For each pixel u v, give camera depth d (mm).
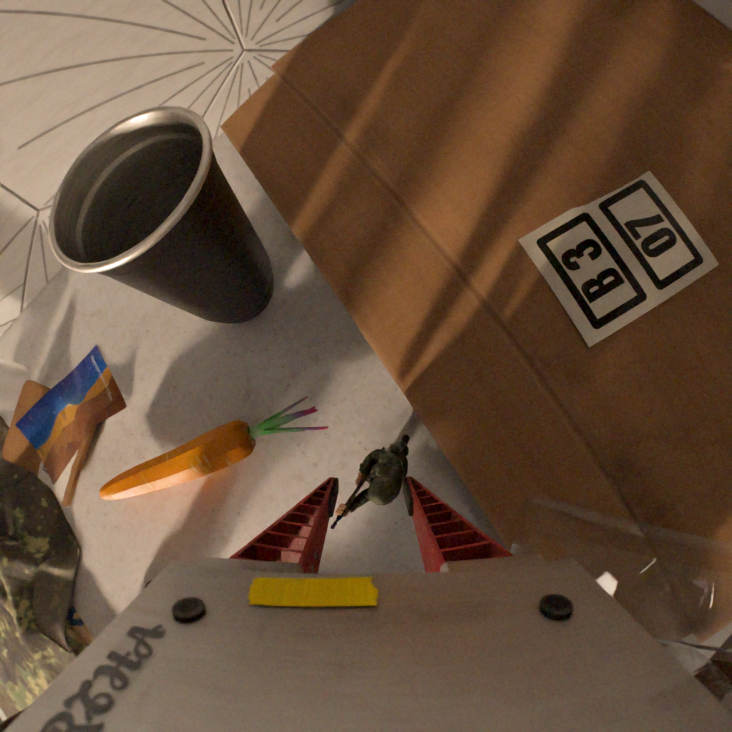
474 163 204
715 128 157
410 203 215
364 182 224
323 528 133
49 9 131
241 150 253
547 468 179
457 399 195
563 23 189
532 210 192
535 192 192
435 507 138
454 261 204
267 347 264
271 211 290
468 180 205
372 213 220
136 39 191
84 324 286
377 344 210
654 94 170
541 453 181
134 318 281
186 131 154
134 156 164
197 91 263
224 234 167
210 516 240
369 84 229
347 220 224
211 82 264
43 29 139
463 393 195
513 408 187
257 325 268
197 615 50
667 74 166
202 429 255
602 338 175
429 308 205
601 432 174
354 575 67
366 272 216
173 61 226
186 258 153
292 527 118
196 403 260
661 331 167
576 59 186
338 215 226
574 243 184
